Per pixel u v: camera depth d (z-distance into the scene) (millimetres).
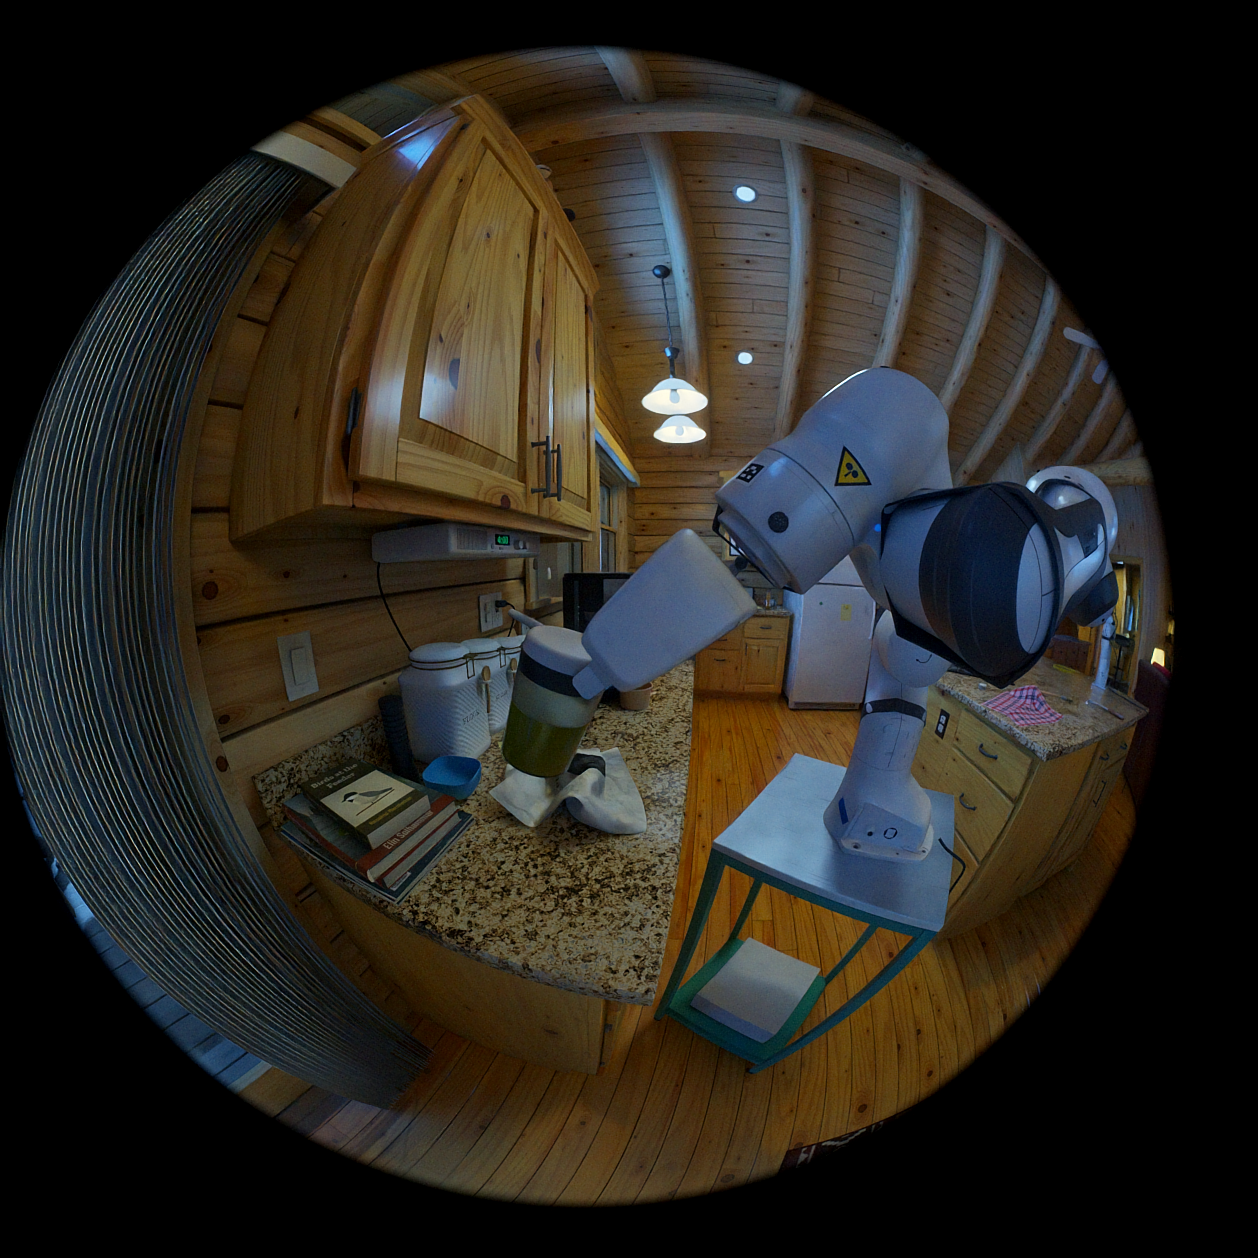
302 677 508
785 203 851
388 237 216
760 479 181
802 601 2795
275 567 455
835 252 1080
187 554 281
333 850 338
